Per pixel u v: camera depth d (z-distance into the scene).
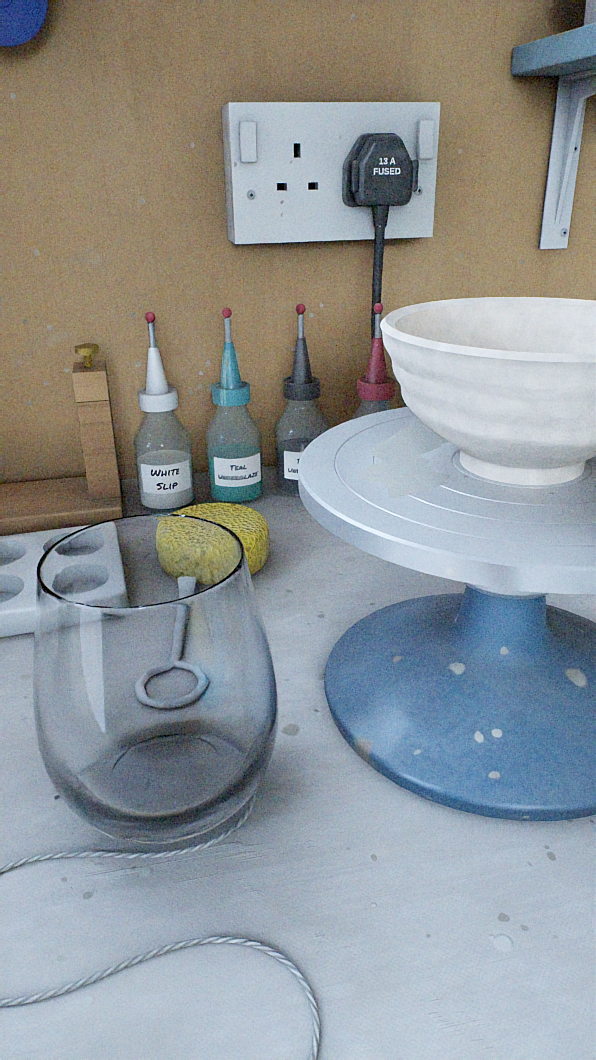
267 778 0.309
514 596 0.308
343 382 0.627
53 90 0.498
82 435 0.519
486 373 0.243
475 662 0.325
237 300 0.581
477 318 0.332
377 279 0.545
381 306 0.525
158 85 0.510
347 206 0.535
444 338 0.326
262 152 0.509
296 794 0.301
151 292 0.565
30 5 0.451
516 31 0.544
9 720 0.345
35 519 0.517
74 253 0.542
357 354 0.619
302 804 0.297
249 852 0.276
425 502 0.273
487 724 0.304
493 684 0.316
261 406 0.620
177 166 0.533
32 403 0.579
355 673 0.347
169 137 0.525
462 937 0.244
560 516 0.260
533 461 0.272
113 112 0.511
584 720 0.306
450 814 0.291
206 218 0.551
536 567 0.229
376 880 0.264
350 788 0.304
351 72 0.532
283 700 0.355
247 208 0.521
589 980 0.231
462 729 0.305
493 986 0.230
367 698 0.331
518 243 0.610
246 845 0.279
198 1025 0.221
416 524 0.256
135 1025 0.221
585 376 0.235
